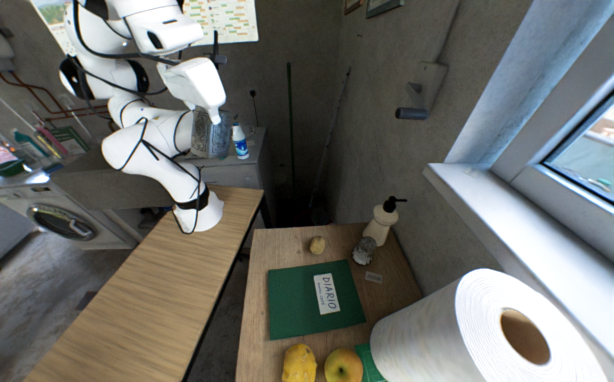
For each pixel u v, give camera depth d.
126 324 0.355
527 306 0.128
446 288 0.166
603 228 0.162
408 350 0.180
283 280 0.399
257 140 1.103
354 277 0.423
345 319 0.336
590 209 0.173
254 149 1.012
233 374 0.819
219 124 0.357
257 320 0.346
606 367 0.099
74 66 0.336
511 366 0.099
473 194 0.252
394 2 0.392
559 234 0.190
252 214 0.650
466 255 0.279
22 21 0.668
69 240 1.194
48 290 1.038
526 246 0.178
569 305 0.128
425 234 0.391
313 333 0.317
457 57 0.265
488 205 0.233
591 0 0.151
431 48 0.319
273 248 0.484
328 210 1.739
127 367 0.296
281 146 1.463
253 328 0.334
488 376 0.097
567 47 0.187
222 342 0.930
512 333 0.133
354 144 0.875
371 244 0.400
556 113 0.199
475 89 0.243
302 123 1.338
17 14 0.646
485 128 0.278
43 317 0.909
